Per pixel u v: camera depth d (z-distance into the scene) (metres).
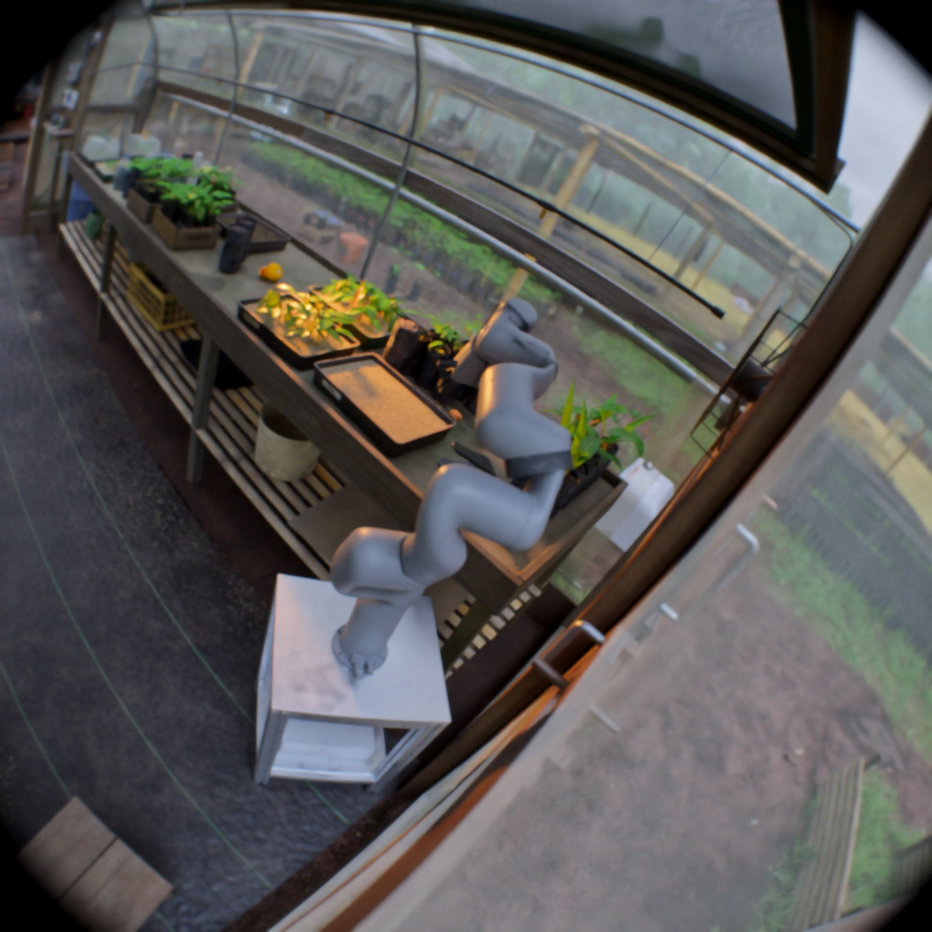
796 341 1.101
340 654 1.083
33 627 1.229
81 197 2.681
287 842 1.183
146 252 1.750
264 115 2.289
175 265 1.627
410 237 5.330
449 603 1.719
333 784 1.389
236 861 1.068
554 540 1.413
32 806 0.845
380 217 5.516
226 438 1.868
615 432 1.414
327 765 1.298
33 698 1.075
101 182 2.084
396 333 1.573
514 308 0.969
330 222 5.158
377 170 2.024
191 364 2.052
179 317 2.285
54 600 1.340
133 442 1.999
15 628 1.185
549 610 2.240
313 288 1.830
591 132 3.255
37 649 1.190
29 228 2.795
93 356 2.243
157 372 1.954
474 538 1.289
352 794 1.389
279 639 1.047
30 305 2.263
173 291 1.679
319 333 1.547
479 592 1.249
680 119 1.078
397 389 1.554
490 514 0.722
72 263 2.762
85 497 1.685
